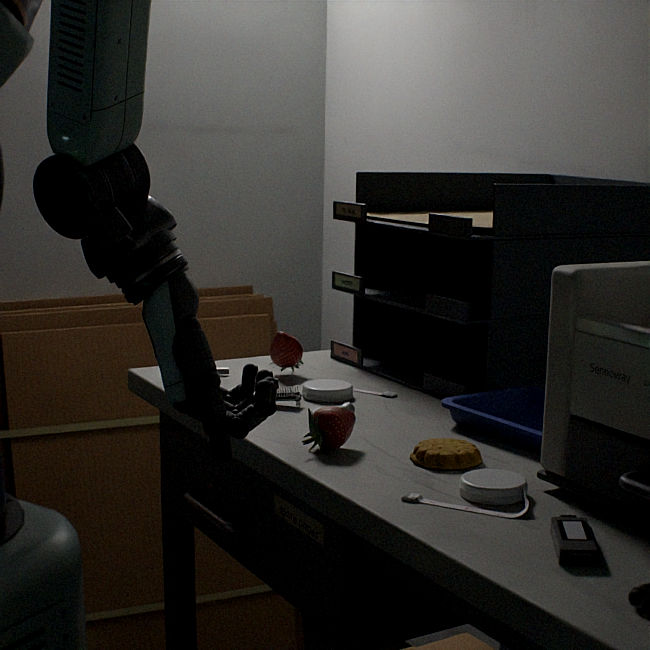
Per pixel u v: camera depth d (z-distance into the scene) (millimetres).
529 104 1497
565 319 772
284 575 931
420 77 1726
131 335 1796
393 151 1813
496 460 883
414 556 714
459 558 675
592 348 749
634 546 691
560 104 1440
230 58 1891
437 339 1348
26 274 1775
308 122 1990
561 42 1425
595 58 1370
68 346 1745
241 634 1861
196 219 1913
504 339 1067
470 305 1137
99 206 830
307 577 893
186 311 851
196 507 1006
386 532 743
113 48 767
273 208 1984
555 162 1461
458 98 1642
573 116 1420
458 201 1329
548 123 1466
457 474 846
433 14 1678
